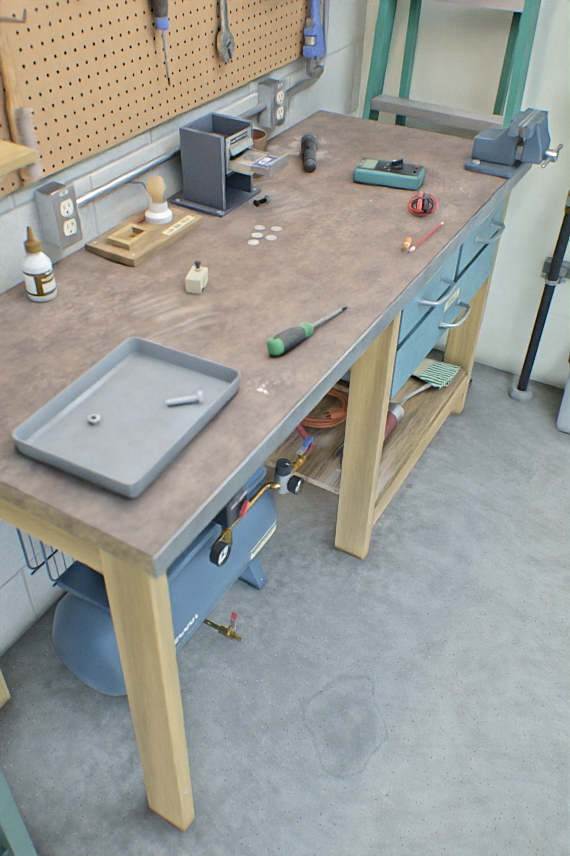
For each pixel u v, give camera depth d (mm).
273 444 1186
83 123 1481
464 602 2014
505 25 2198
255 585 2033
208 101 1834
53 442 1136
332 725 1747
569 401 2462
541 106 2264
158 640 1149
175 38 1627
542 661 1884
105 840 1555
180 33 1635
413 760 1689
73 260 1574
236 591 2029
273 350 1306
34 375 1269
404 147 2089
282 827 1578
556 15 2121
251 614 1974
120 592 1121
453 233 1696
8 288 1486
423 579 2070
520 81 2112
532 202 2429
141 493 1063
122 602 1136
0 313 1414
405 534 2193
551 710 1786
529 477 2383
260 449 1149
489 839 1568
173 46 1630
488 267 2211
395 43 2379
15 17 1275
